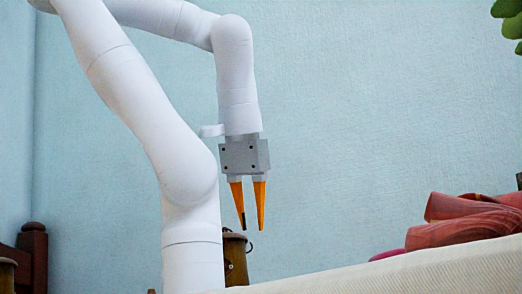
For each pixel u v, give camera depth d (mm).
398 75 1983
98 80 1186
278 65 2116
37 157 2314
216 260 1113
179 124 1158
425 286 347
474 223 586
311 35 2108
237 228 2014
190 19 1286
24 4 2442
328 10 2112
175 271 1094
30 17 2459
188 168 1126
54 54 2411
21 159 2270
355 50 2047
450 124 1896
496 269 340
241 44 1285
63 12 1210
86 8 1213
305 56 2095
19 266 2066
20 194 2233
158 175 1134
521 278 332
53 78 2384
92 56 1189
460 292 339
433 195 658
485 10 1952
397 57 1999
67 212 2217
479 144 1856
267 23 2169
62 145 2295
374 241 1876
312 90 2057
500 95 1873
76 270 2149
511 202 694
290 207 1979
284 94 2083
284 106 2072
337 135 1993
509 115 1851
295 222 1962
